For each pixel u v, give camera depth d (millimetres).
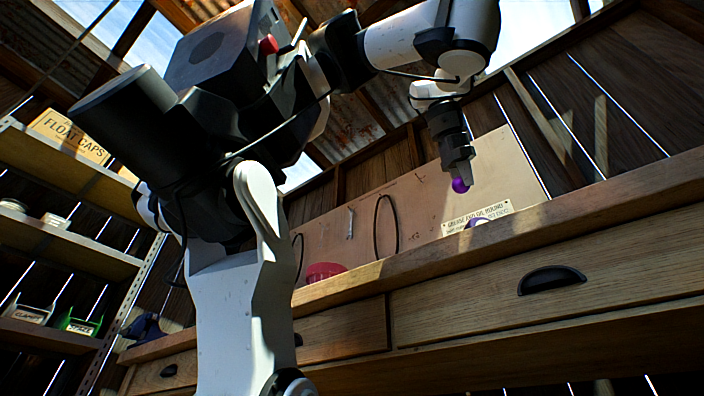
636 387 832
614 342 530
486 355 609
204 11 1811
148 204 765
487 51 502
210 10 1791
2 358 1527
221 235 482
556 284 504
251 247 2623
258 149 537
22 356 1581
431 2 505
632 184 464
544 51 1616
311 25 1692
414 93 766
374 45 598
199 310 474
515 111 1600
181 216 428
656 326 467
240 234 499
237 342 437
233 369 429
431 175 1588
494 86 1770
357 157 2204
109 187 1900
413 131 1918
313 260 1828
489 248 564
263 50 563
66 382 1585
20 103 1901
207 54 558
